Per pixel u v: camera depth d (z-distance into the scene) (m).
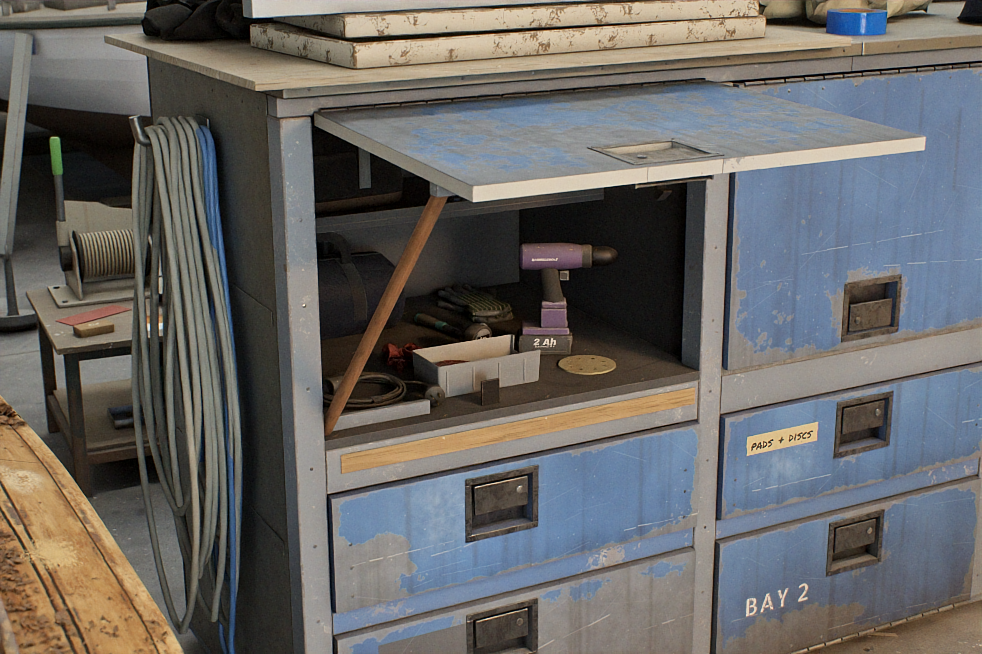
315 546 2.838
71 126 8.312
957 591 3.728
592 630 3.199
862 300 3.375
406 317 3.585
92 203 5.072
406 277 2.433
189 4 3.101
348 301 3.361
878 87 3.192
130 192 9.121
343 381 2.684
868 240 3.290
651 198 3.288
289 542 2.879
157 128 2.936
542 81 2.831
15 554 2.061
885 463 3.492
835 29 3.286
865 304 3.335
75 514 2.230
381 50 2.597
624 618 3.233
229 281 2.991
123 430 4.709
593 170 2.204
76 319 4.678
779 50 2.966
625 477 3.135
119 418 4.809
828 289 3.270
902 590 3.631
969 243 3.439
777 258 3.180
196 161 2.926
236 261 2.930
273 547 2.977
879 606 3.606
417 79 2.675
